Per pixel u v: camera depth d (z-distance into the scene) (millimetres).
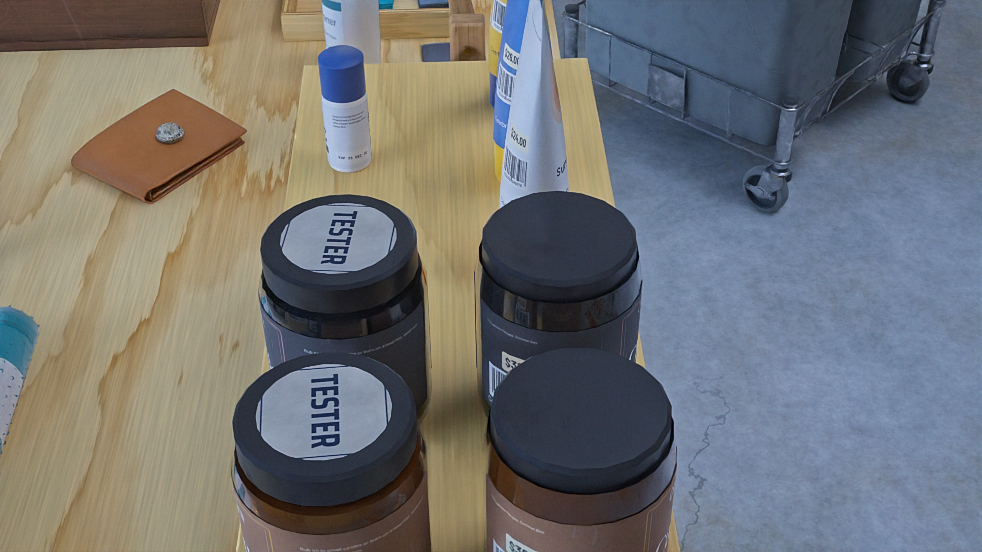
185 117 1114
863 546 1712
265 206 1047
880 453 1838
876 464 1822
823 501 1771
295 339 561
